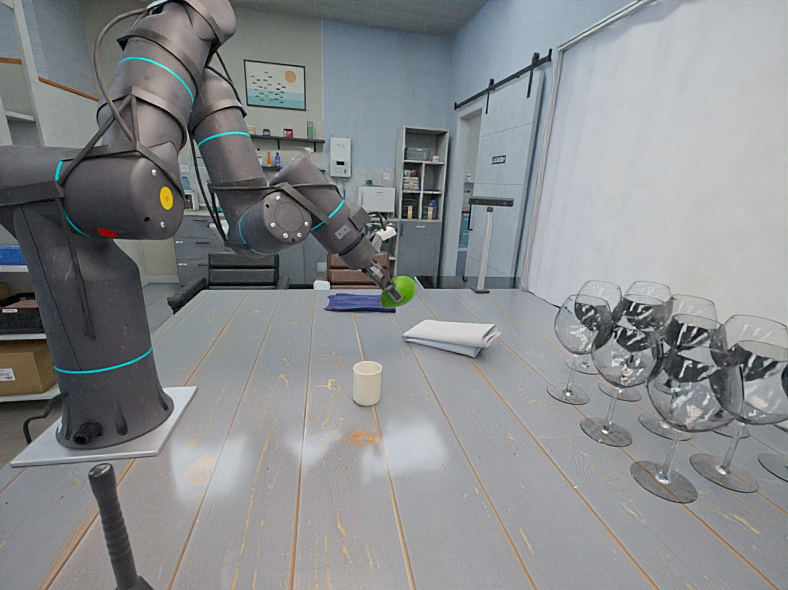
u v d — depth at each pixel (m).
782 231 0.700
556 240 1.393
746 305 0.759
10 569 0.389
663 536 0.466
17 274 2.109
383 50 4.275
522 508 0.496
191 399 0.694
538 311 1.318
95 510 0.462
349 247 0.788
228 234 0.788
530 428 0.665
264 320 1.105
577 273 1.269
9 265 1.845
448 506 0.494
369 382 0.686
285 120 4.292
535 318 1.243
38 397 2.017
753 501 0.528
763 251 0.728
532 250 1.541
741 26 0.764
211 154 0.709
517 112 2.880
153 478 0.514
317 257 4.440
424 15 3.839
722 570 0.427
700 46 0.851
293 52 4.103
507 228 3.062
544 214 1.466
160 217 0.505
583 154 1.241
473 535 0.454
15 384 1.995
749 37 0.750
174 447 0.574
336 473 0.540
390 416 0.679
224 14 0.655
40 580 0.380
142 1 3.712
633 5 1.002
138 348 0.572
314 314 1.175
